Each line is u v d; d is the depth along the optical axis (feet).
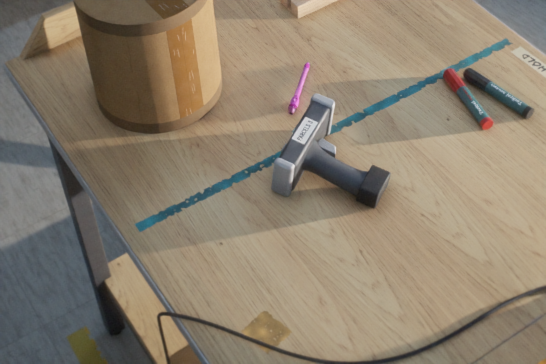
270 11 6.242
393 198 5.111
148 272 4.839
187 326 4.608
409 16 6.153
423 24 6.093
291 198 5.138
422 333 4.532
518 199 5.073
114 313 7.638
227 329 4.564
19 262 8.387
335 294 4.703
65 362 7.679
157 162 5.356
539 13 10.458
